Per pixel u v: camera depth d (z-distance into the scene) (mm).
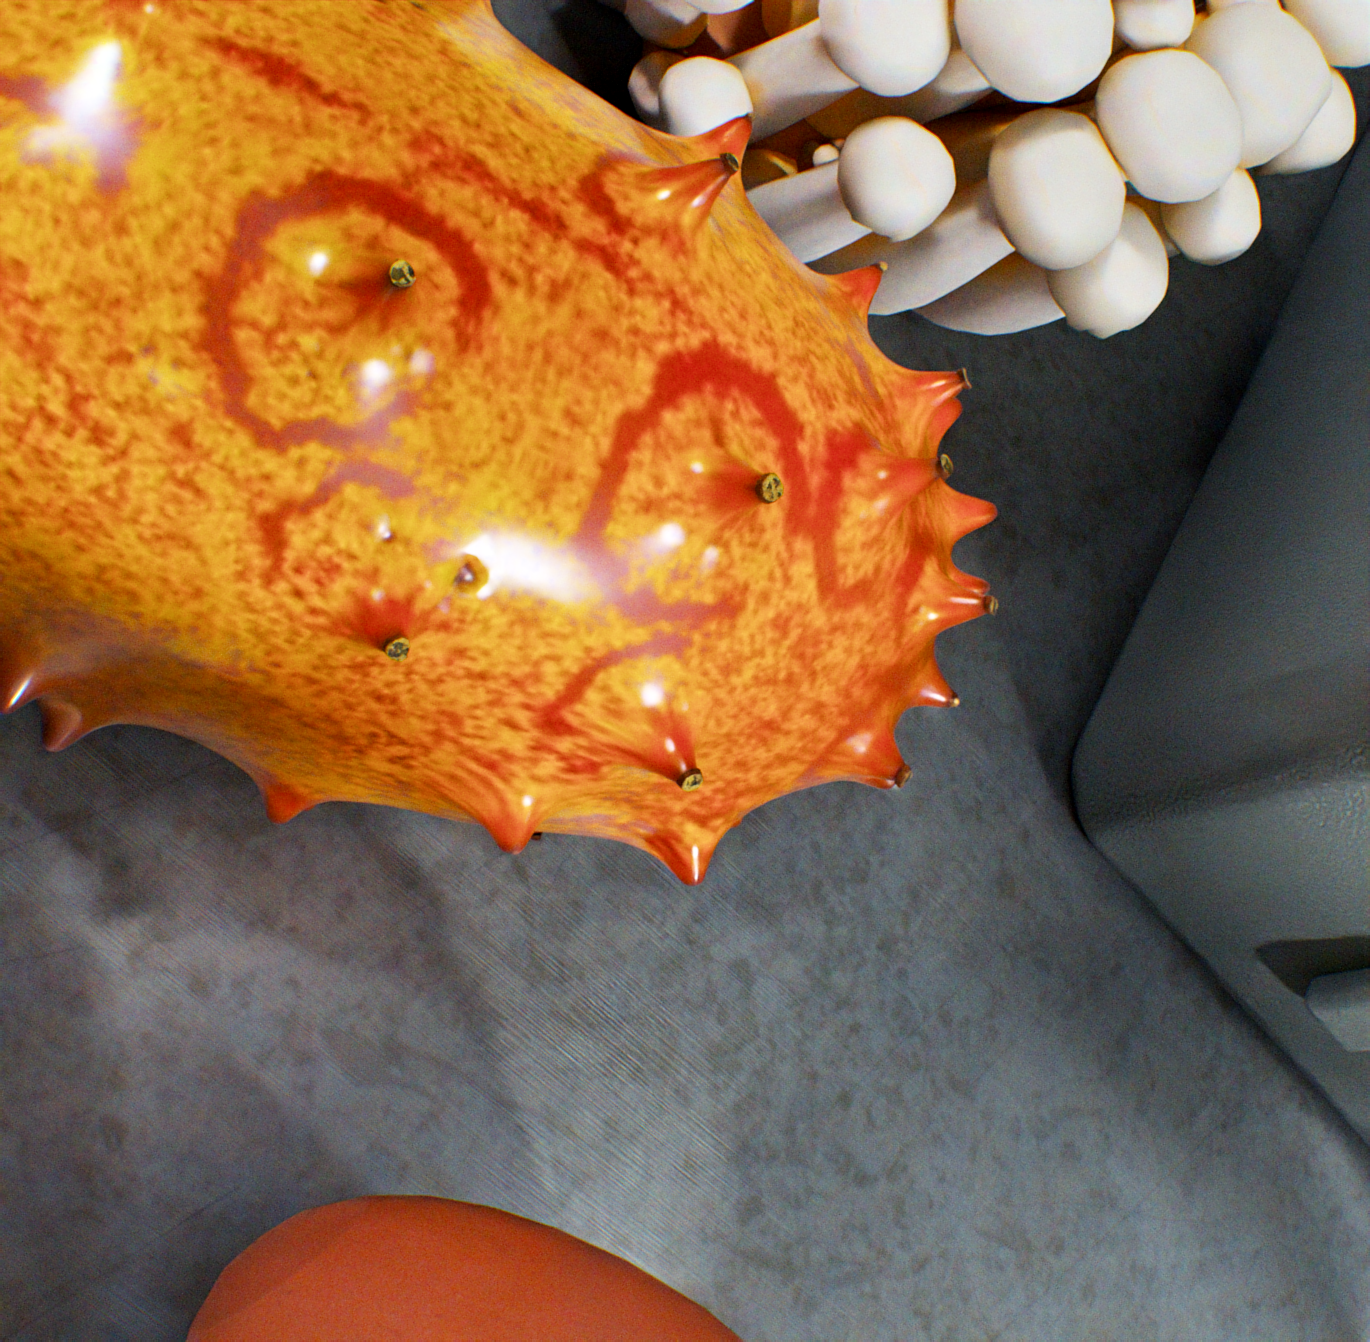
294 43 144
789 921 245
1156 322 319
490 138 152
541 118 157
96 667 156
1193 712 258
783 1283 232
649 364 156
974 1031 259
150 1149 191
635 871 233
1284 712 244
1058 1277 258
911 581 181
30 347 137
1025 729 278
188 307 139
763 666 170
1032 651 282
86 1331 183
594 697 163
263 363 141
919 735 265
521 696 161
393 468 147
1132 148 219
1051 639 285
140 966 195
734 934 240
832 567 171
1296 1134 293
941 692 195
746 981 239
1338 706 237
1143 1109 274
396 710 160
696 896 238
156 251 137
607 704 164
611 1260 173
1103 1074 271
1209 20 233
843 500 170
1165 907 277
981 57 209
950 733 269
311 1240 165
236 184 139
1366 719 233
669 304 158
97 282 137
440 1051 213
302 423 143
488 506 151
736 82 222
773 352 166
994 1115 258
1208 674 262
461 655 157
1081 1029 271
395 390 145
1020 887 270
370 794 175
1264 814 251
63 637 153
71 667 156
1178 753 258
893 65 209
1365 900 254
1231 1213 280
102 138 136
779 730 177
